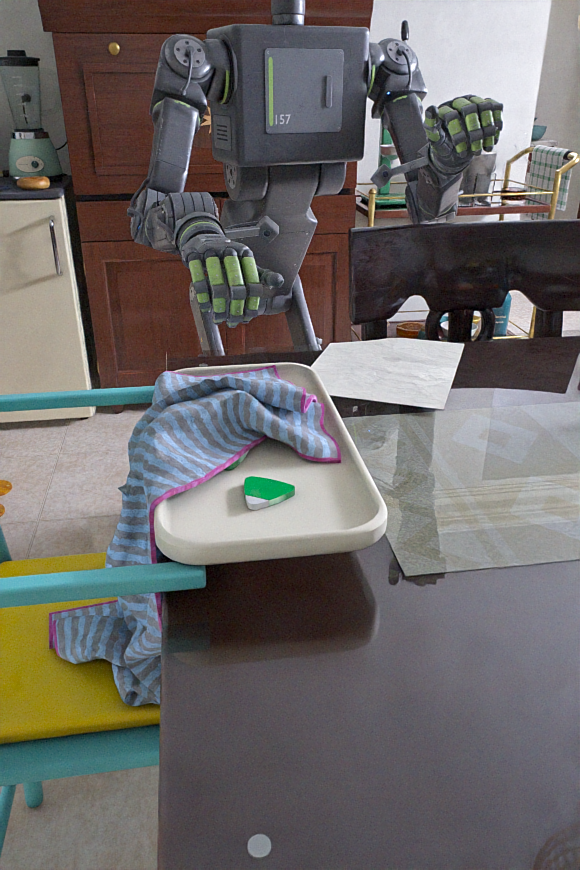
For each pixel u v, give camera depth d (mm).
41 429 2605
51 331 2437
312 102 1356
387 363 1093
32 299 2379
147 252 2428
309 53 1316
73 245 2447
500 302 1310
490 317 1317
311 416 761
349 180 2418
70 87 2174
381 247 1228
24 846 1178
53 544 1949
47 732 689
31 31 2477
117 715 698
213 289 771
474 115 846
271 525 598
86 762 676
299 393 738
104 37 2129
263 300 1824
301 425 752
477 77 2755
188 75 1235
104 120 2227
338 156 1423
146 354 2592
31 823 1214
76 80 2168
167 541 560
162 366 2628
